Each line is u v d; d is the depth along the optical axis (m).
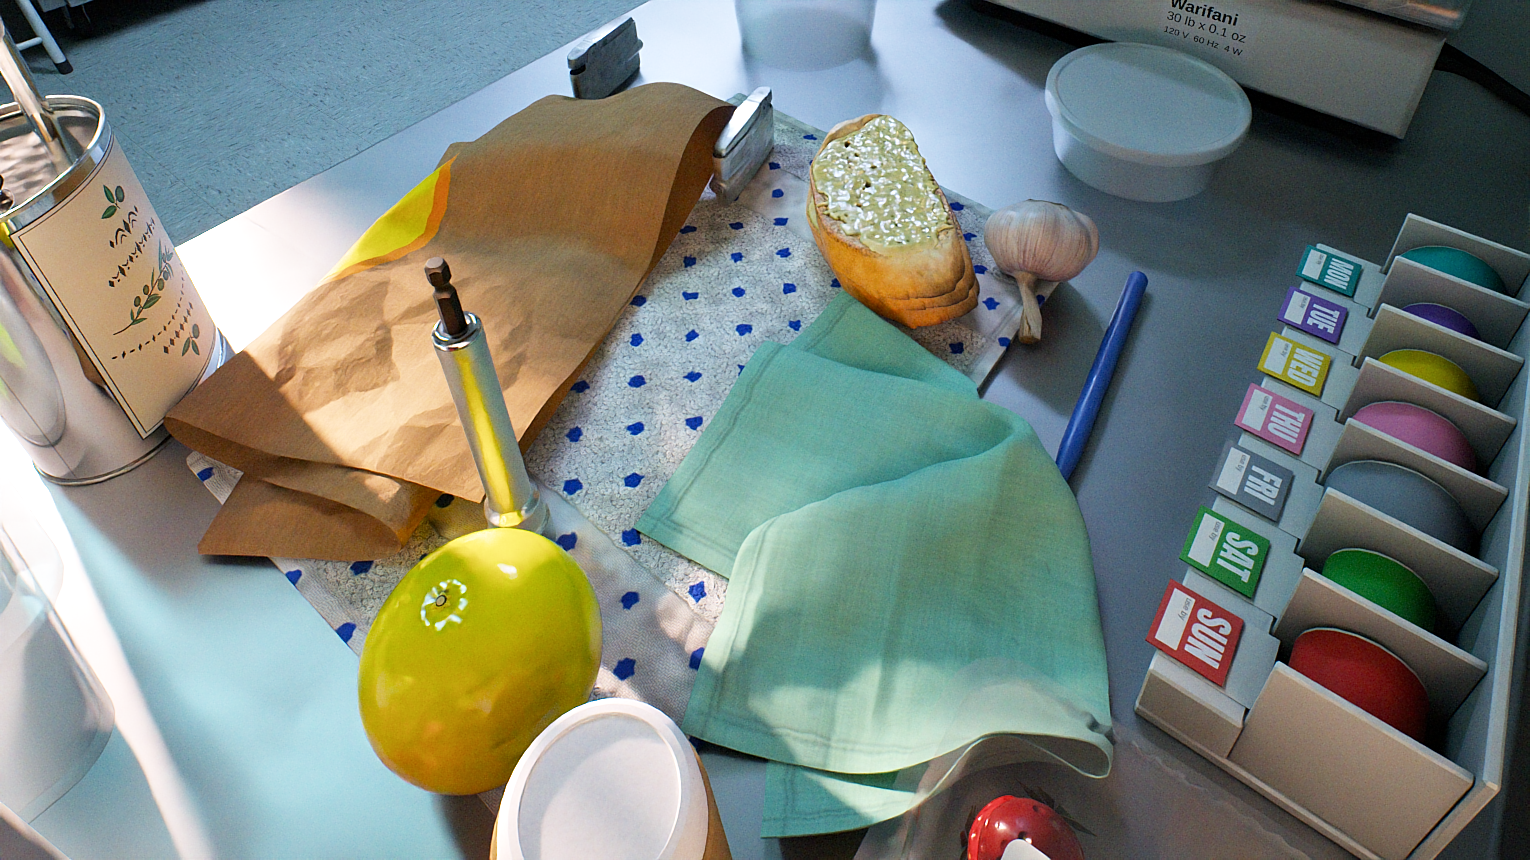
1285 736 0.285
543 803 0.208
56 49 2.259
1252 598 0.326
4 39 0.358
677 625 0.342
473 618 0.280
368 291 0.452
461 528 0.372
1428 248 0.433
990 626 0.343
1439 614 0.317
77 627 0.345
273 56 2.347
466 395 0.306
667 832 0.206
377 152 0.576
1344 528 0.323
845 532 0.355
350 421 0.395
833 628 0.339
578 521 0.375
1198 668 0.305
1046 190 0.551
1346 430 0.345
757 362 0.432
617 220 0.490
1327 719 0.271
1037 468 0.364
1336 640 0.293
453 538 0.369
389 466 0.370
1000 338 0.453
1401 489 0.328
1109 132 0.598
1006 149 0.583
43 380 0.360
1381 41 0.547
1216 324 0.467
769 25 0.705
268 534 0.366
